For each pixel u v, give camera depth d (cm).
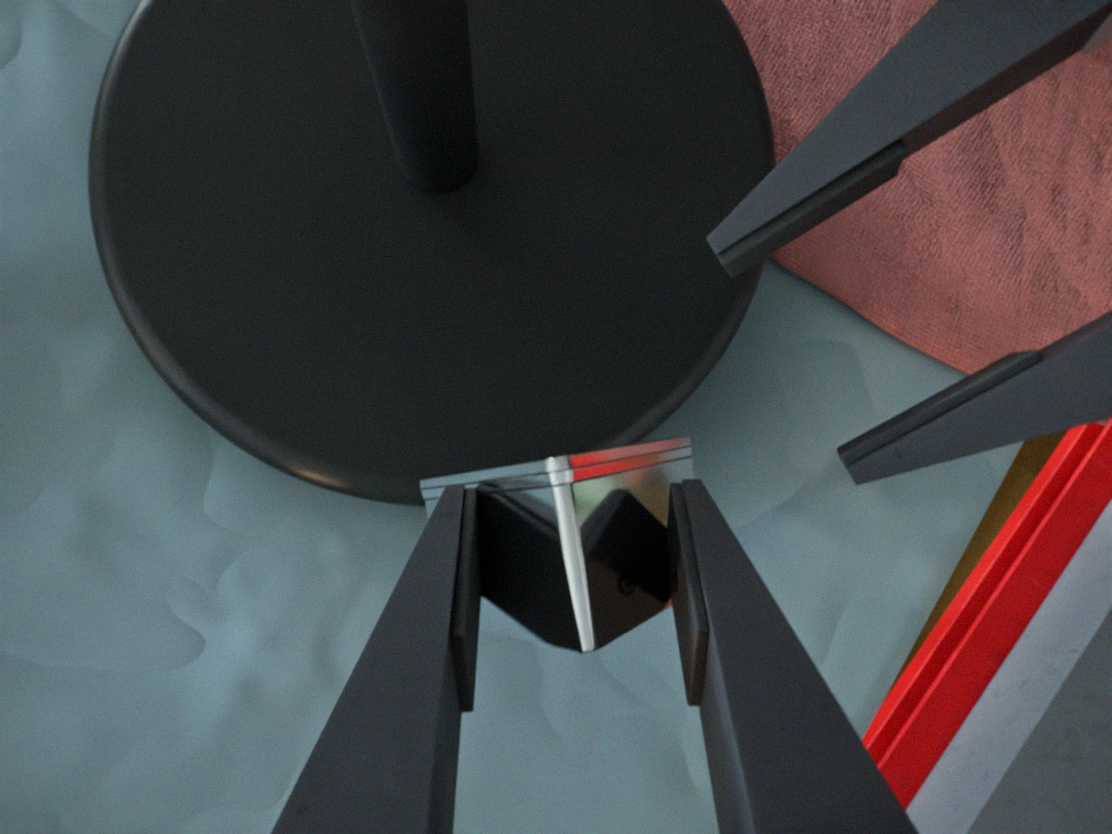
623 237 21.2
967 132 25.4
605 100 21.6
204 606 22.2
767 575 23.3
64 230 23.4
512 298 20.8
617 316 20.9
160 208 20.7
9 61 24.0
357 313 20.6
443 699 11.9
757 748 11.0
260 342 20.4
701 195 21.4
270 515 22.6
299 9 21.4
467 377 20.6
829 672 23.0
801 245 24.4
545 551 13.5
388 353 20.5
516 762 22.2
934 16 13.1
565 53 21.7
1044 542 91.9
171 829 21.4
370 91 21.3
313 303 20.6
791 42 25.5
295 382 20.3
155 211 20.7
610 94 21.6
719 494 23.5
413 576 13.5
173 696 21.8
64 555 22.2
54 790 21.4
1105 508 92.6
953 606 93.5
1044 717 79.1
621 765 22.3
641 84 21.7
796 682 11.7
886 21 25.8
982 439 13.2
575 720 22.4
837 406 24.1
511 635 14.8
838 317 24.4
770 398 24.0
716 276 21.2
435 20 14.2
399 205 21.0
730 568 13.5
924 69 13.2
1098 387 12.7
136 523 22.4
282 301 20.6
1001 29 12.9
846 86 25.4
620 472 14.6
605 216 21.2
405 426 20.3
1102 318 14.2
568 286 20.9
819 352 24.3
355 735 11.2
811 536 23.5
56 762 21.5
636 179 21.4
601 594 13.4
